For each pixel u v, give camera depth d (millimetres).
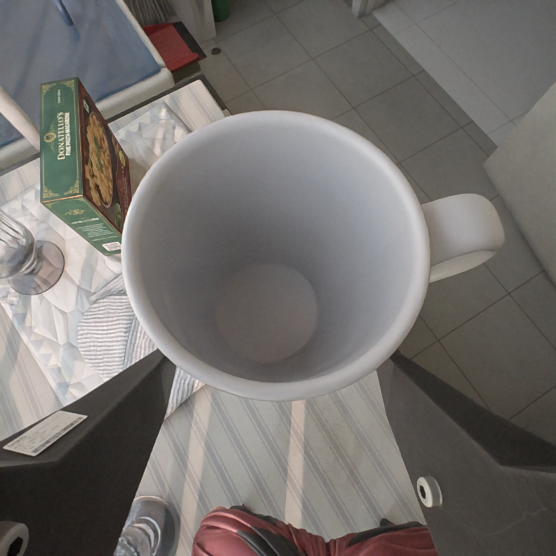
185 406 398
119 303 422
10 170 505
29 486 62
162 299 121
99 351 410
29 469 62
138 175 482
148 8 1625
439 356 1243
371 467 376
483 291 1306
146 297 100
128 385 95
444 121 1520
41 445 72
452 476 81
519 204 1326
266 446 384
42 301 435
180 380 388
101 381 406
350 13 1706
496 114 1524
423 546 250
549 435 959
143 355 402
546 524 57
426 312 1288
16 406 402
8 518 58
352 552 248
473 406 85
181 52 1655
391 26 1678
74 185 330
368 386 400
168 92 538
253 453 383
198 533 273
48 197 327
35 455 70
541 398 1197
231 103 1571
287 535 250
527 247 1350
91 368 406
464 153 1473
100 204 362
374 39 1657
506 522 66
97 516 82
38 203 473
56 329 424
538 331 1260
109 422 85
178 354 94
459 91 1563
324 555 247
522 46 1626
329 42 1658
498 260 1338
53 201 327
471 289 1309
